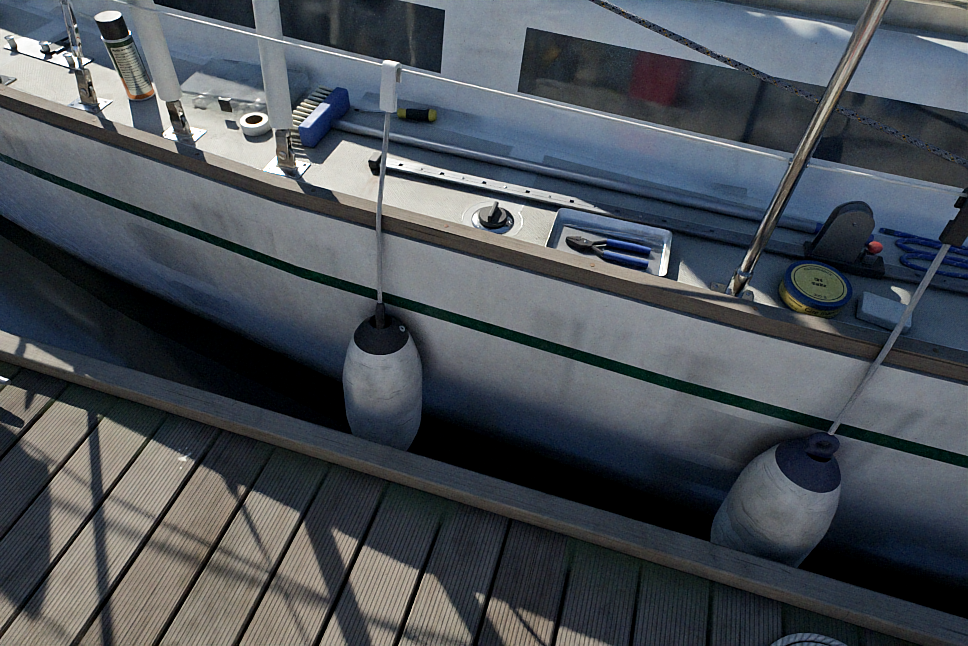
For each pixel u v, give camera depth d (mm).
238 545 1284
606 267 1146
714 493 1632
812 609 1218
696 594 1247
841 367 1102
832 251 1200
